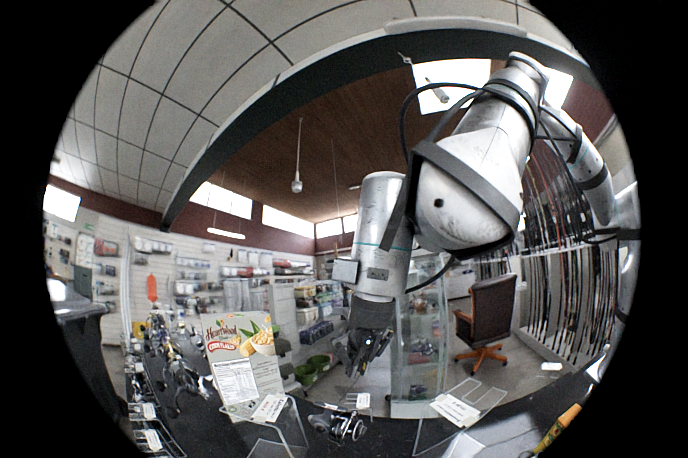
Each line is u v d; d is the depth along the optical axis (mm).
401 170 5682
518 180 85
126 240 1332
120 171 1149
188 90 843
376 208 244
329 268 7617
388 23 473
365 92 2693
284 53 870
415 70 2133
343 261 244
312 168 5259
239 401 230
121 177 1274
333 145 4293
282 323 1657
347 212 9384
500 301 1145
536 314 1165
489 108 109
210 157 1590
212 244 3097
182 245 2484
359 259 248
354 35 760
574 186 83
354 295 265
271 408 153
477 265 3843
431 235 163
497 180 93
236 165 4403
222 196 5300
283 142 3920
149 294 1430
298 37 734
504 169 90
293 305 1901
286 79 942
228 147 1534
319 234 10473
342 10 505
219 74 855
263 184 5754
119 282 1053
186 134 1377
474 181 95
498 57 449
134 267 1422
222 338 281
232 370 263
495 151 94
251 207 6510
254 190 6037
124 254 1260
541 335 814
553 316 727
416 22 415
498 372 868
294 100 1168
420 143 113
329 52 815
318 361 1900
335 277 244
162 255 2032
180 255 2324
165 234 2153
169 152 1505
